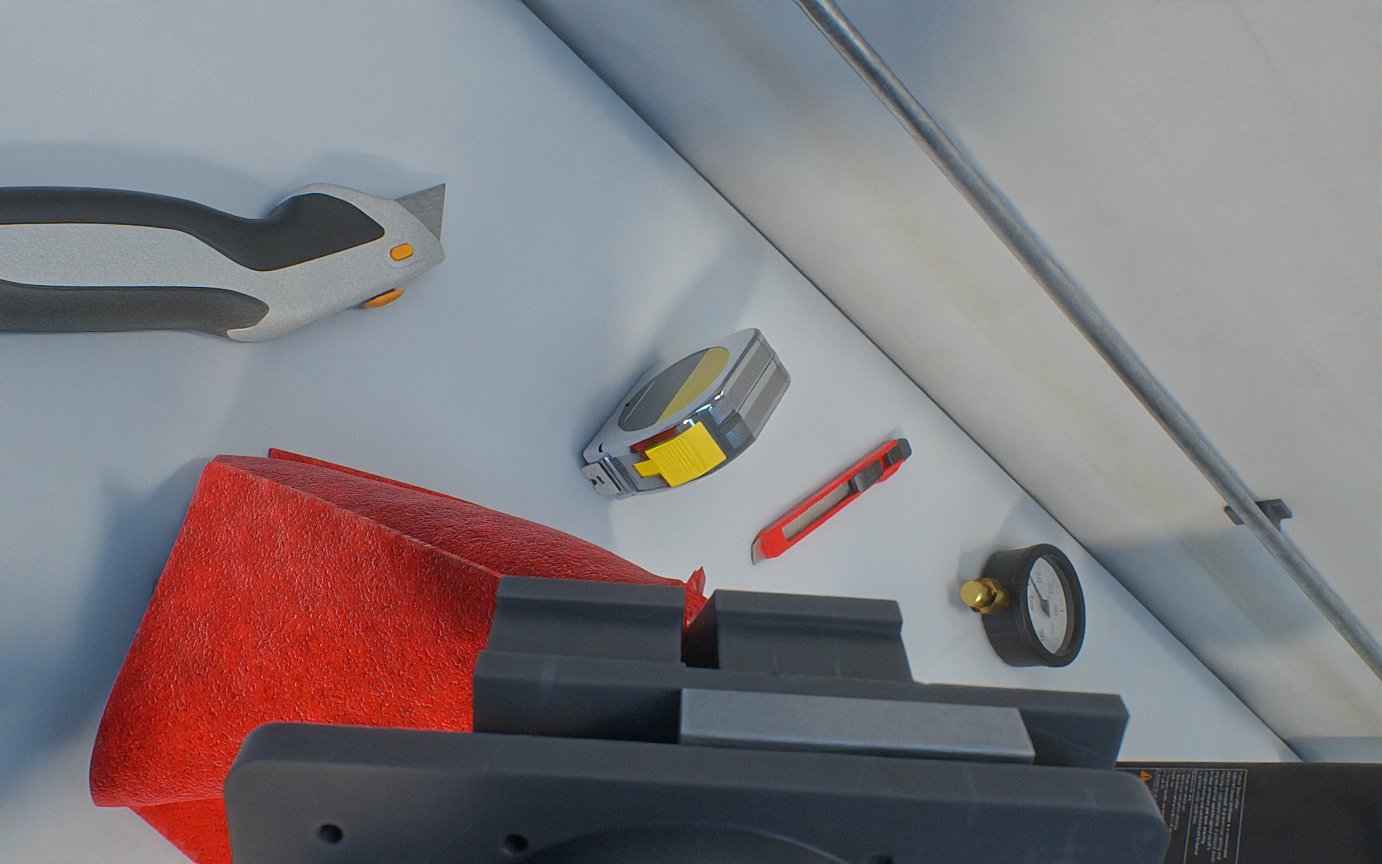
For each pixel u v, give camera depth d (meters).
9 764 0.311
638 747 0.132
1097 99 0.453
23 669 0.317
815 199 0.542
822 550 0.554
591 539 0.459
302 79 0.408
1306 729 0.863
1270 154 0.452
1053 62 0.445
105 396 0.344
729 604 0.161
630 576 0.250
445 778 0.127
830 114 0.497
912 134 0.447
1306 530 0.653
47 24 0.352
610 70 0.510
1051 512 0.711
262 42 0.400
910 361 0.625
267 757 0.126
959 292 0.568
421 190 0.434
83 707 0.325
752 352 0.444
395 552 0.271
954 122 0.482
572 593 0.160
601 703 0.143
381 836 0.131
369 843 0.131
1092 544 0.729
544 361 0.459
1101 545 0.727
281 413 0.381
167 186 0.368
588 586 0.162
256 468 0.342
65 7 0.356
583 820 0.130
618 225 0.500
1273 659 0.788
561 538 0.276
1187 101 0.443
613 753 0.131
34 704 0.317
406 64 0.439
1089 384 0.599
